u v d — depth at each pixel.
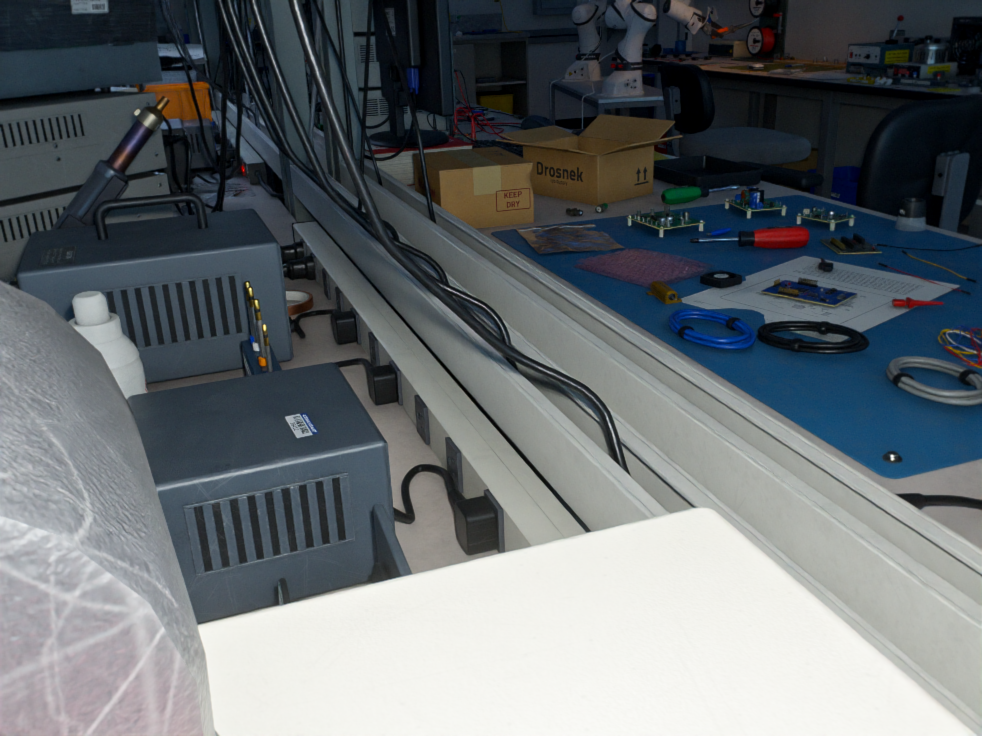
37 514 0.060
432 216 1.212
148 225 1.003
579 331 0.773
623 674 0.144
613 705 0.138
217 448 0.557
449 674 0.146
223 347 0.928
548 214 1.601
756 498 0.550
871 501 0.518
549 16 8.206
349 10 1.578
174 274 0.887
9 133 1.203
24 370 0.081
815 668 0.144
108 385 0.100
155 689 0.065
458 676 0.145
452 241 1.079
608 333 0.807
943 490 0.685
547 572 0.170
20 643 0.060
